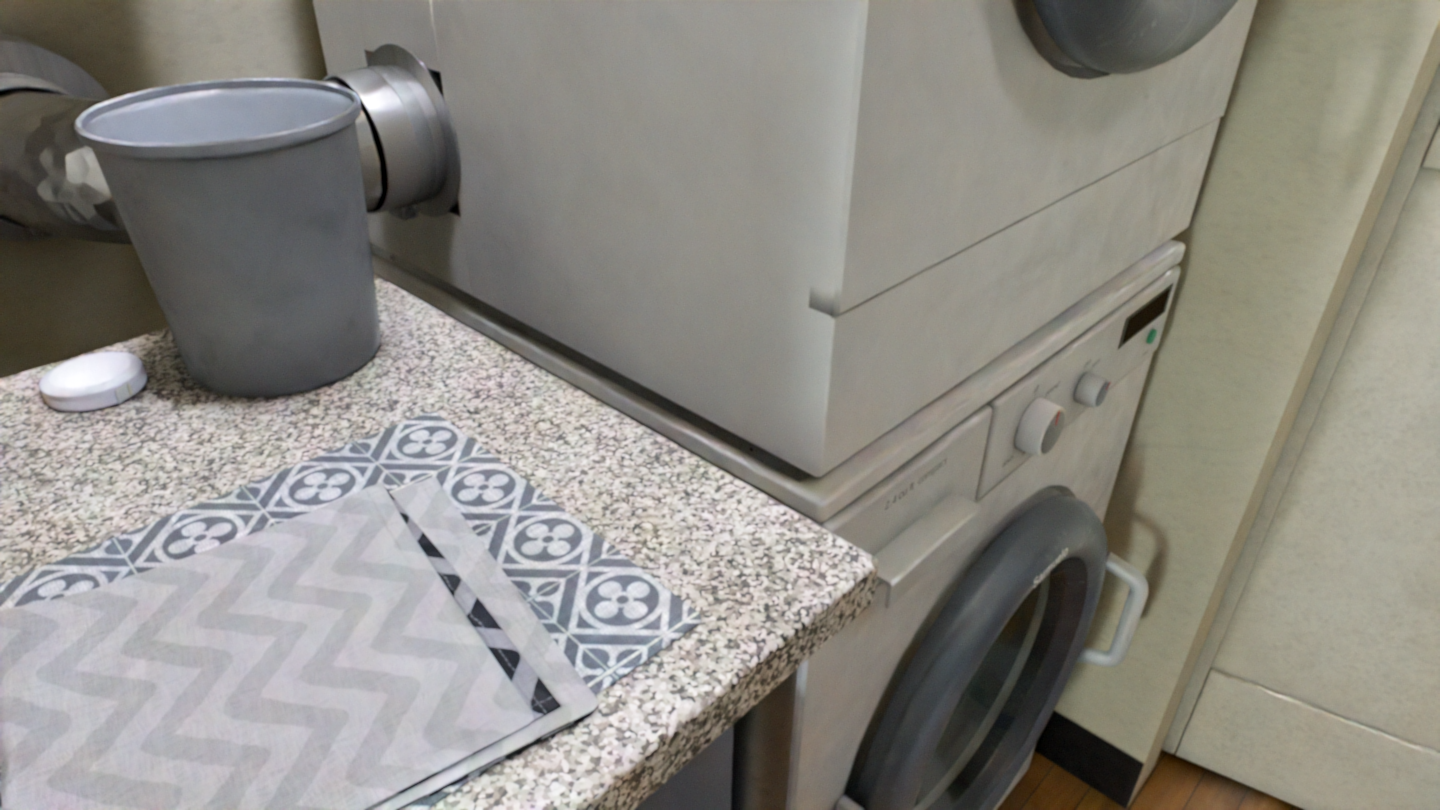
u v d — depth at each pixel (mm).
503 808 317
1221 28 786
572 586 407
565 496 464
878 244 514
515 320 760
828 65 453
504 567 417
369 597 393
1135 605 1037
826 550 431
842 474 601
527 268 710
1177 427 1083
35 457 486
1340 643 1209
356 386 551
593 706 349
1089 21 526
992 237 620
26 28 739
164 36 810
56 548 426
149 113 533
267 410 528
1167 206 867
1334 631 1206
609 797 329
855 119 456
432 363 575
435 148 714
